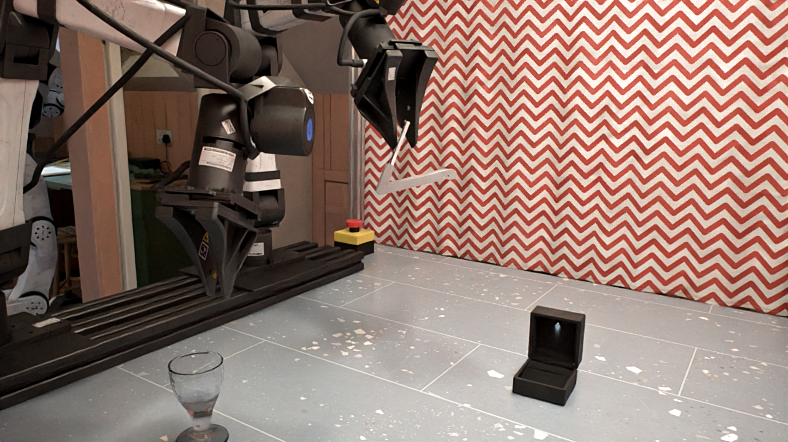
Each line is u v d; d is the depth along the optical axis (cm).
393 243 147.3
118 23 51.3
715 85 102.9
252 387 74.1
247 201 61.4
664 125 108.3
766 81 99.0
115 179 216.7
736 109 101.1
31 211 266.3
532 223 125.6
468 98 129.3
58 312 87.2
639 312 103.1
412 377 77.6
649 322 98.5
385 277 120.7
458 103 131.4
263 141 60.7
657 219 111.6
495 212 130.4
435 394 73.2
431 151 137.1
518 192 125.4
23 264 72.3
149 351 83.3
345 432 64.5
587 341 90.2
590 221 118.9
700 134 105.8
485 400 71.9
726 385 76.9
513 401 71.8
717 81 102.6
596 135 115.6
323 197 301.9
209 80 55.9
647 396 73.6
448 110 132.1
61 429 64.2
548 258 125.6
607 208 115.8
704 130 105.2
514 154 124.5
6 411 67.6
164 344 85.2
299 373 78.1
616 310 103.9
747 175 102.4
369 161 145.9
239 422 66.1
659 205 111.0
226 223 59.3
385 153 144.1
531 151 122.9
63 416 66.7
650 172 110.4
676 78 106.2
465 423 66.8
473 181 131.5
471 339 90.2
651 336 92.6
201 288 99.2
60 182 308.1
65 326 78.3
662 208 110.9
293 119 59.7
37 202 267.5
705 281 108.3
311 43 262.8
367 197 148.0
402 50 73.5
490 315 100.4
